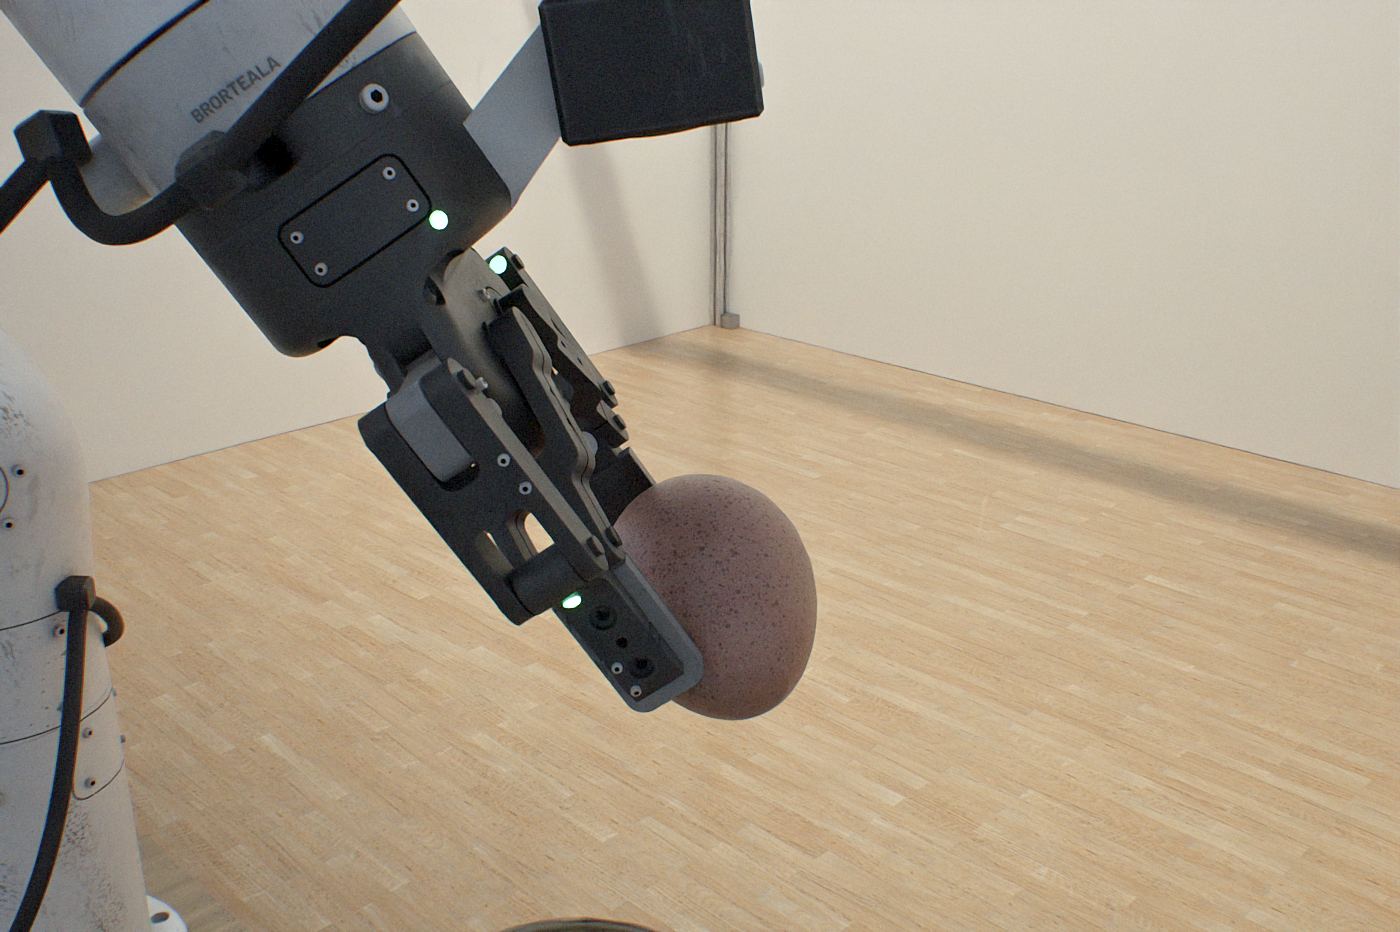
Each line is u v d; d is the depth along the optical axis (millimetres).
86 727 577
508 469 297
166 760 848
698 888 734
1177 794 818
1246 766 847
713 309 1839
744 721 894
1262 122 1294
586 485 337
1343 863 757
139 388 1302
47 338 1230
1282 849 768
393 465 295
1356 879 743
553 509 300
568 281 1654
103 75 300
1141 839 776
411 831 780
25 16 301
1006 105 1478
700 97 306
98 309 1256
